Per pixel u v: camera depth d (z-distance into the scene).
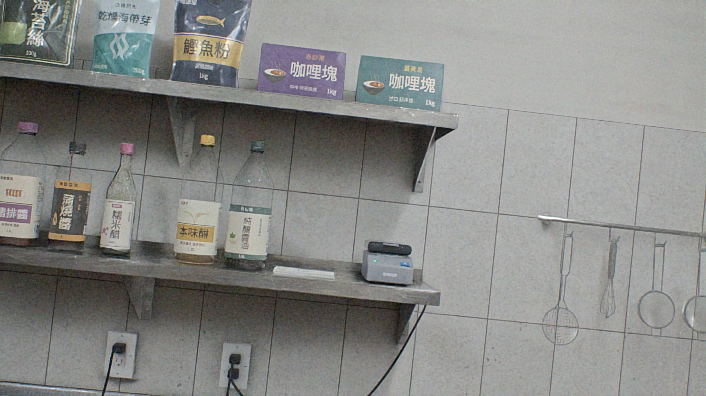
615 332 1.992
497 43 1.991
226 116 1.943
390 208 1.963
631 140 2.007
